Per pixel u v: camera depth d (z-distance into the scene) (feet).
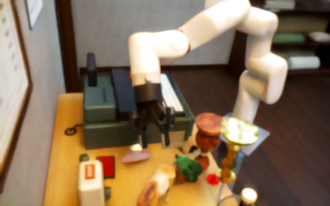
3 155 1.365
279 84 3.311
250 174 6.288
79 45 9.030
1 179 1.275
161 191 2.180
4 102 1.422
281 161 6.740
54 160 2.790
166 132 2.204
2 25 1.461
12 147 1.462
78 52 9.156
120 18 8.848
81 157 2.580
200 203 2.519
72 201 2.415
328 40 10.017
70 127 3.237
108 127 2.836
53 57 3.542
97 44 9.155
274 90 3.337
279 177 6.292
